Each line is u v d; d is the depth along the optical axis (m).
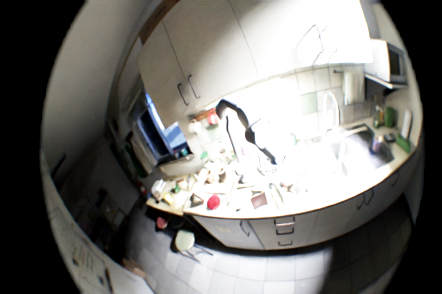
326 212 0.464
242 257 1.087
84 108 0.613
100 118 1.382
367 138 0.435
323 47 0.280
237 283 0.847
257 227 0.683
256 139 0.346
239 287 0.802
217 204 0.703
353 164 0.479
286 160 0.435
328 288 0.363
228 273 0.973
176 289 0.857
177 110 0.679
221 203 0.733
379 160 0.278
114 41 0.461
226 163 1.065
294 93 0.727
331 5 0.144
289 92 0.735
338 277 0.373
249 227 0.722
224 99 0.438
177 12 0.339
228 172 0.937
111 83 1.015
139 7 0.373
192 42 0.439
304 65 0.384
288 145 0.867
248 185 0.735
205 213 0.716
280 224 0.543
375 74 0.230
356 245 0.448
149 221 2.182
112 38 0.399
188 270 1.098
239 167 0.711
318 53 0.326
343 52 0.257
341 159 0.648
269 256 0.975
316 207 0.426
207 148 1.215
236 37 0.399
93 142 1.665
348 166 0.547
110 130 1.830
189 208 0.808
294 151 0.786
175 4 0.331
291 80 0.685
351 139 0.543
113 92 1.133
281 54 0.394
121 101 1.193
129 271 0.772
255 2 0.282
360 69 0.352
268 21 0.324
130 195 3.041
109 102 1.295
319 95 0.662
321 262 0.621
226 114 0.524
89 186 1.429
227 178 0.893
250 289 0.750
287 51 0.377
